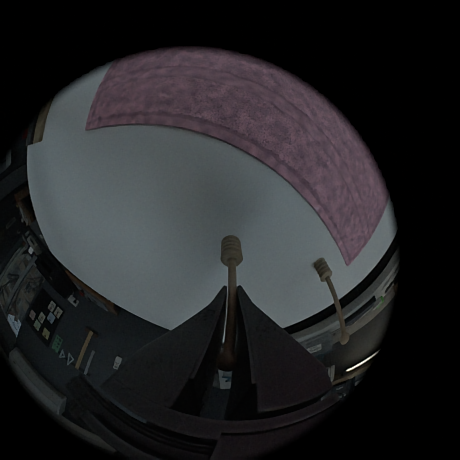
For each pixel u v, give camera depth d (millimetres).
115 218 133
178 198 103
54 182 97
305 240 92
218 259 141
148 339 1142
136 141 68
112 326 1047
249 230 107
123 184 100
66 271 736
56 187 105
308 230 84
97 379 577
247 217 99
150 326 1248
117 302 402
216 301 61
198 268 160
